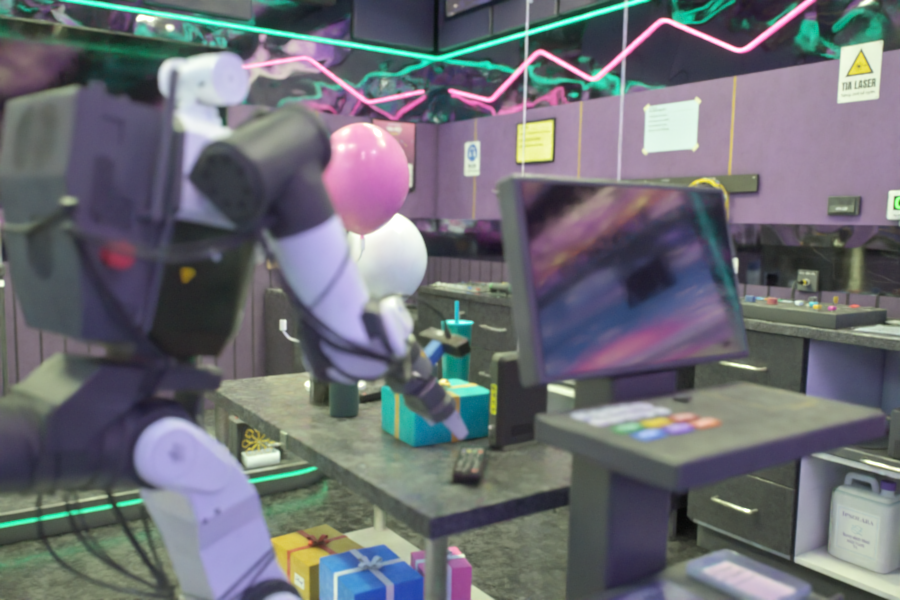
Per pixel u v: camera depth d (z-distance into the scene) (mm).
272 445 1723
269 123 904
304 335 997
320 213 937
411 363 1332
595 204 1208
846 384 2665
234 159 847
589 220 1196
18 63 3678
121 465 991
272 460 3455
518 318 1128
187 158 946
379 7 4755
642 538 1282
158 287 955
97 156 896
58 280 931
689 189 1344
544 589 2597
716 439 1004
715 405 1195
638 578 1285
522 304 1119
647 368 1225
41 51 3726
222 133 998
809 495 2603
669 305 1271
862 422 1136
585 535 1280
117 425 995
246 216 890
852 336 2365
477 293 3974
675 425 1056
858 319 2507
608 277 1202
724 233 1379
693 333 1294
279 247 949
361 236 2023
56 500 2987
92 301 907
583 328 1157
